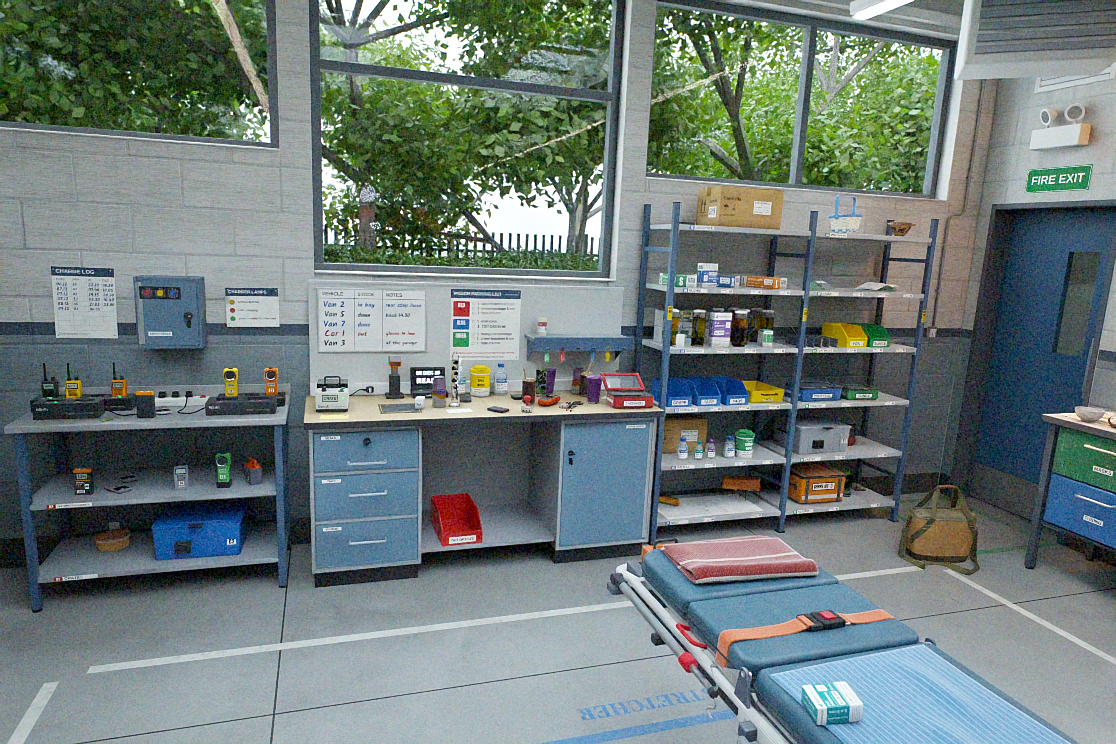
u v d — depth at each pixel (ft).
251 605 10.938
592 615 11.093
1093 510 12.283
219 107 26.452
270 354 12.356
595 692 9.193
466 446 13.647
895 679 5.204
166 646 9.777
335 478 11.156
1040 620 11.557
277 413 11.186
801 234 13.502
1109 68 13.612
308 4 11.510
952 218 16.253
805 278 13.748
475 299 13.127
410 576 12.021
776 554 7.077
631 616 11.115
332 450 11.059
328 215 34.869
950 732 4.595
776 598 6.359
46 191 10.922
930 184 16.309
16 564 11.780
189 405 11.398
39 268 11.084
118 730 8.120
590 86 30.770
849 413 16.423
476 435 13.665
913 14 14.739
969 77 13.621
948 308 16.717
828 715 4.646
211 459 12.389
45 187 10.909
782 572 6.696
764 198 13.251
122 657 9.486
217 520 11.312
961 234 16.420
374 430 11.198
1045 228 15.458
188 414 10.892
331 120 34.032
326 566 11.382
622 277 14.073
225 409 10.925
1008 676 9.958
